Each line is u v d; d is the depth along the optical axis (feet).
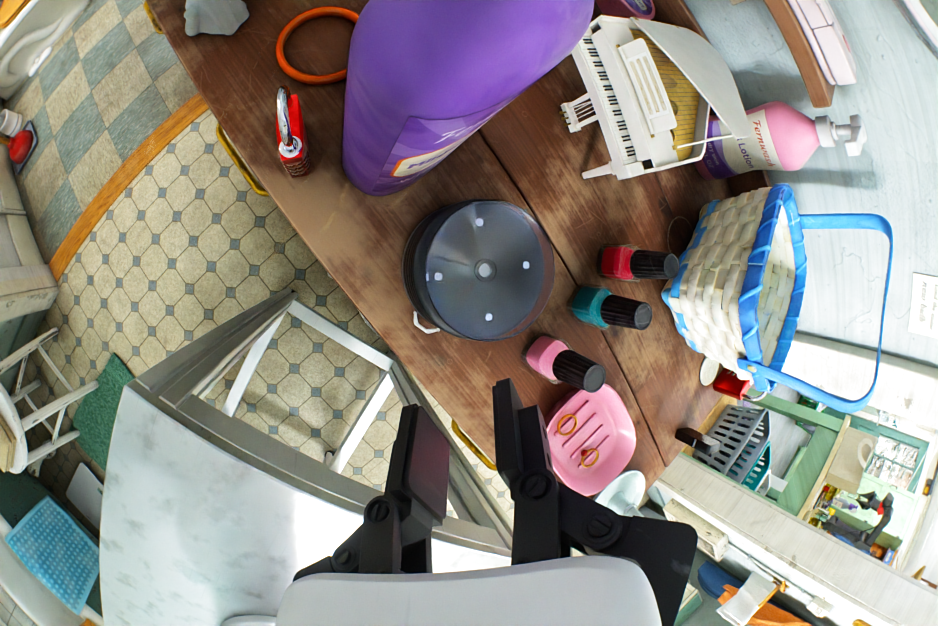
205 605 0.644
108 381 2.586
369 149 0.460
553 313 0.970
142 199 2.540
